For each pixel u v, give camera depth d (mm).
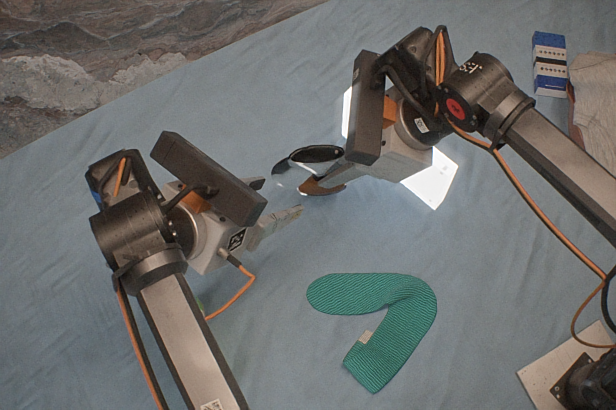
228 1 1046
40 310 1013
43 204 1068
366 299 1006
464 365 976
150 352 992
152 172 1080
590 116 983
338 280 1017
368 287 1013
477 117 646
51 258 1039
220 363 547
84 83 1044
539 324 991
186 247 684
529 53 1136
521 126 635
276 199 1062
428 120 736
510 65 1129
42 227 1055
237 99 1117
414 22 1157
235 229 718
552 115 1098
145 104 1118
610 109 961
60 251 1042
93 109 1116
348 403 964
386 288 1008
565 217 1043
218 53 1145
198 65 1139
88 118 1113
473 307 1003
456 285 1014
